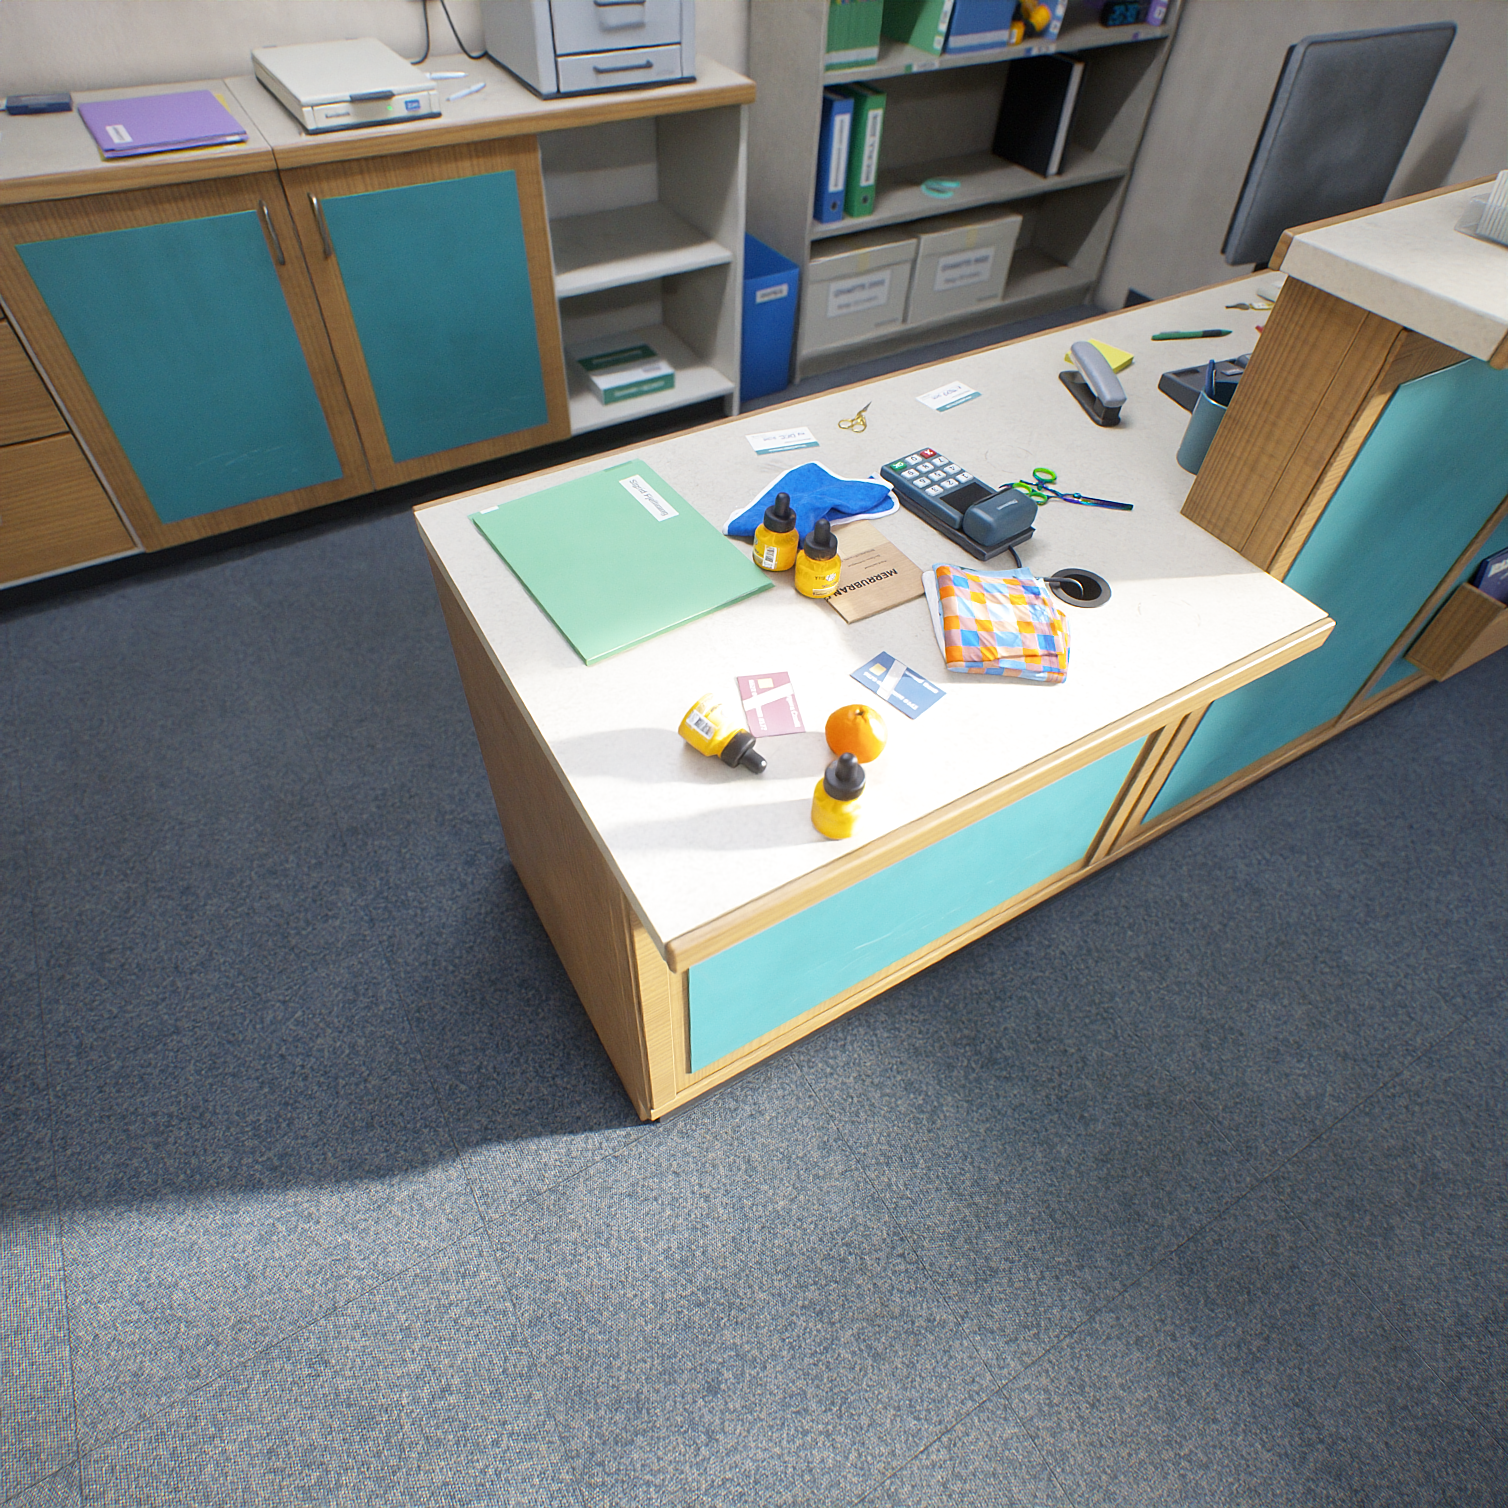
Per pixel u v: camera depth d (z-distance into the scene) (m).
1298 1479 1.121
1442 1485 1.122
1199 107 2.738
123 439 1.910
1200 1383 1.181
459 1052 1.443
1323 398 0.971
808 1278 1.248
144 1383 1.156
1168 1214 1.312
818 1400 1.159
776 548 1.041
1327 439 0.982
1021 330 3.144
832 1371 1.179
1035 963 1.570
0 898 1.603
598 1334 1.200
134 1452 1.112
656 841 0.823
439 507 1.145
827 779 0.794
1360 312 0.911
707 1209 1.302
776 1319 1.216
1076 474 1.229
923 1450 1.129
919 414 1.321
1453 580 1.500
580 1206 1.301
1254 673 1.012
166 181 1.660
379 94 1.748
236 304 1.852
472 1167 1.332
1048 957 1.578
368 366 2.061
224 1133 1.354
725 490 1.184
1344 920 1.639
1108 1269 1.264
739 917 0.774
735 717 0.864
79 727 1.866
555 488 1.176
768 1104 1.402
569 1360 1.180
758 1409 1.151
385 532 2.315
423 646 2.046
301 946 1.557
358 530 2.318
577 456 2.562
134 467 1.955
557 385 2.326
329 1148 1.344
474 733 1.881
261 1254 1.251
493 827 1.729
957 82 2.825
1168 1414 1.159
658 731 0.909
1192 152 2.803
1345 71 1.951
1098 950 1.589
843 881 0.822
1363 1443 1.146
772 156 2.544
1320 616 1.049
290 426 2.061
